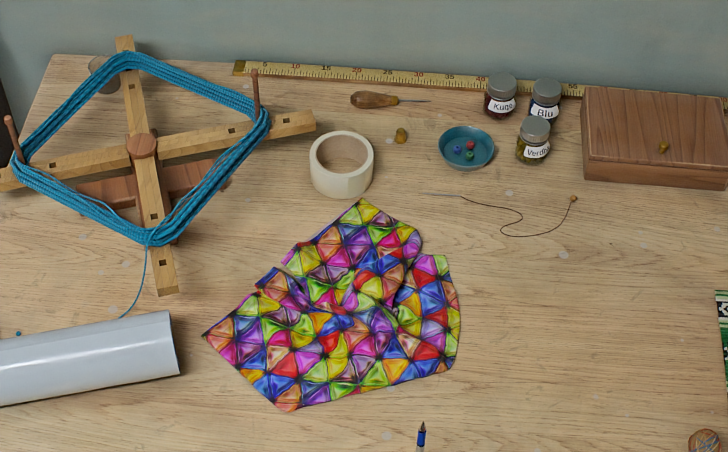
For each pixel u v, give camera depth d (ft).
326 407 4.474
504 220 5.099
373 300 4.630
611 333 4.691
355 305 4.678
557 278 4.883
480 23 5.414
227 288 4.860
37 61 5.931
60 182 4.749
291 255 4.885
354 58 5.692
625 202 5.165
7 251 4.997
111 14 5.607
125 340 4.356
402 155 5.363
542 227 5.071
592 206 5.150
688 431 4.375
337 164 5.328
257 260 4.958
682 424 4.397
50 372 4.309
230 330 4.706
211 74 5.742
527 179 5.260
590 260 4.946
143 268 4.932
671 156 5.112
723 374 4.547
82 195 4.714
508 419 4.430
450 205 5.158
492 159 5.344
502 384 4.536
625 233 5.044
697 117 5.280
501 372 4.573
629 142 5.170
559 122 5.505
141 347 4.358
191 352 4.646
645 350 4.632
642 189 5.217
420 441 3.981
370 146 5.185
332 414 4.453
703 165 5.079
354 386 4.469
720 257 4.950
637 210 5.133
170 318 4.603
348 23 5.506
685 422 4.403
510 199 5.180
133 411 4.461
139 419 4.437
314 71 5.704
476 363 4.603
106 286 4.868
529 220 5.098
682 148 5.145
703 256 4.954
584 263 4.935
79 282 4.883
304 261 4.846
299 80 5.707
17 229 5.081
